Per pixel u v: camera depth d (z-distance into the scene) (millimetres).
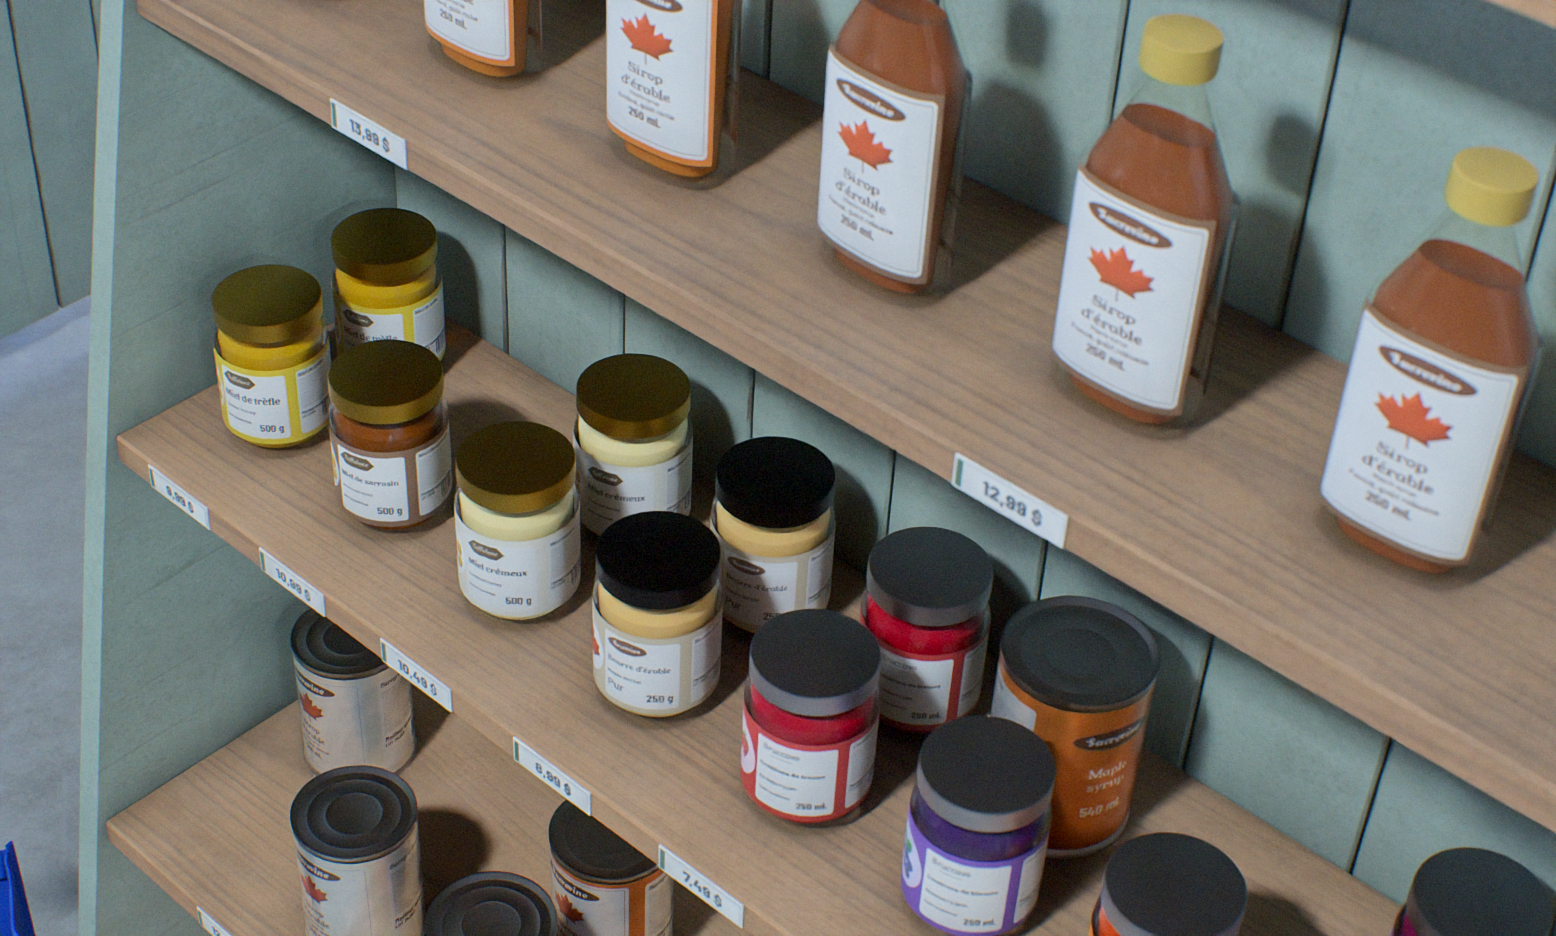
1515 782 891
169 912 1761
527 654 1352
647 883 1501
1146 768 1302
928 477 1341
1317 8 1016
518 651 1353
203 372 1530
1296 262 1090
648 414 1365
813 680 1195
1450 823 1180
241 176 1476
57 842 2285
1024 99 1159
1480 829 1168
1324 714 1208
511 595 1346
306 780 1696
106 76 1373
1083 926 1210
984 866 1149
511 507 1307
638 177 1193
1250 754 1260
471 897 1473
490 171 1192
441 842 1656
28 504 2688
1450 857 1117
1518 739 900
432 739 1736
